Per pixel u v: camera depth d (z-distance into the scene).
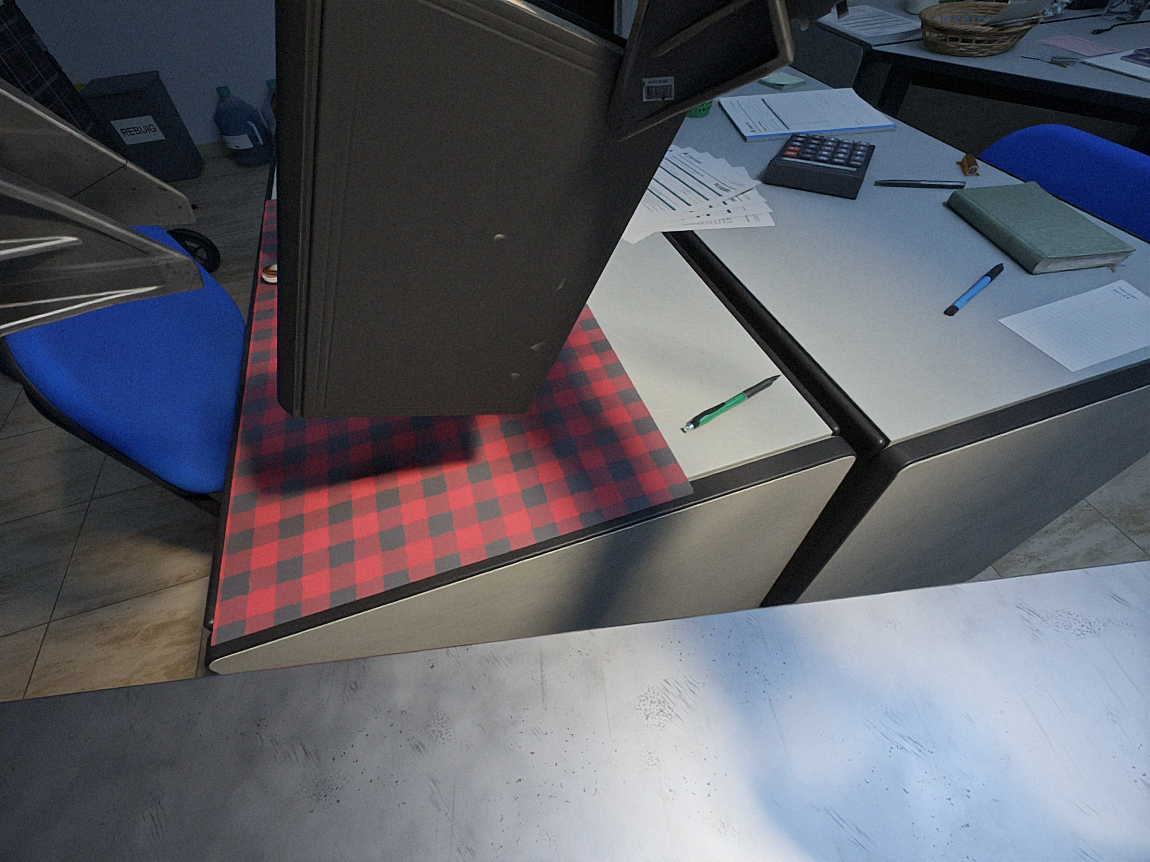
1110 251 0.663
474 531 0.465
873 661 0.352
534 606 0.533
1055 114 1.700
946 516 0.679
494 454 0.521
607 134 0.233
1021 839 0.289
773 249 0.741
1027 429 0.525
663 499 0.479
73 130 0.197
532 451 0.521
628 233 0.782
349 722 0.342
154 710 0.351
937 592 0.381
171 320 0.744
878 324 0.626
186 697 0.356
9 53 1.352
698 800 0.307
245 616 0.423
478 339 0.308
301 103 0.183
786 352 0.618
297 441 0.543
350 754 0.330
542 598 0.524
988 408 0.534
